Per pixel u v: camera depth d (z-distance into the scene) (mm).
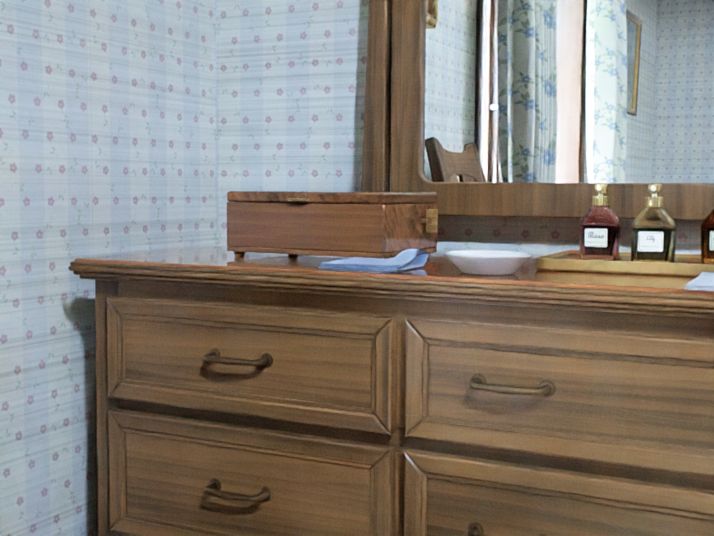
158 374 1397
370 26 1665
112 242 1650
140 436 1420
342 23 1763
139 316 1402
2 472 1456
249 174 1874
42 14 1488
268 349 1310
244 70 1864
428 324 1196
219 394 1348
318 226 1403
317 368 1278
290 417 1295
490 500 1181
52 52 1510
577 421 1126
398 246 1391
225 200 1903
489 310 1180
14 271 1461
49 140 1512
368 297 1253
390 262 1296
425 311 1218
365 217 1362
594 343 1105
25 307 1483
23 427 1490
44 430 1529
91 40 1585
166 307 1375
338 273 1236
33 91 1479
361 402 1252
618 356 1097
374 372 1237
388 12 1657
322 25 1782
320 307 1286
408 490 1223
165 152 1765
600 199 1349
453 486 1202
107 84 1623
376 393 1235
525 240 1636
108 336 1427
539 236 1625
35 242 1495
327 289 1243
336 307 1275
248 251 1470
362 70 1751
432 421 1206
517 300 1130
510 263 1182
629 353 1088
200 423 1364
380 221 1350
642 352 1082
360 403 1253
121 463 1435
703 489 1079
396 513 1255
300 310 1287
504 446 1162
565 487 1132
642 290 1067
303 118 1813
